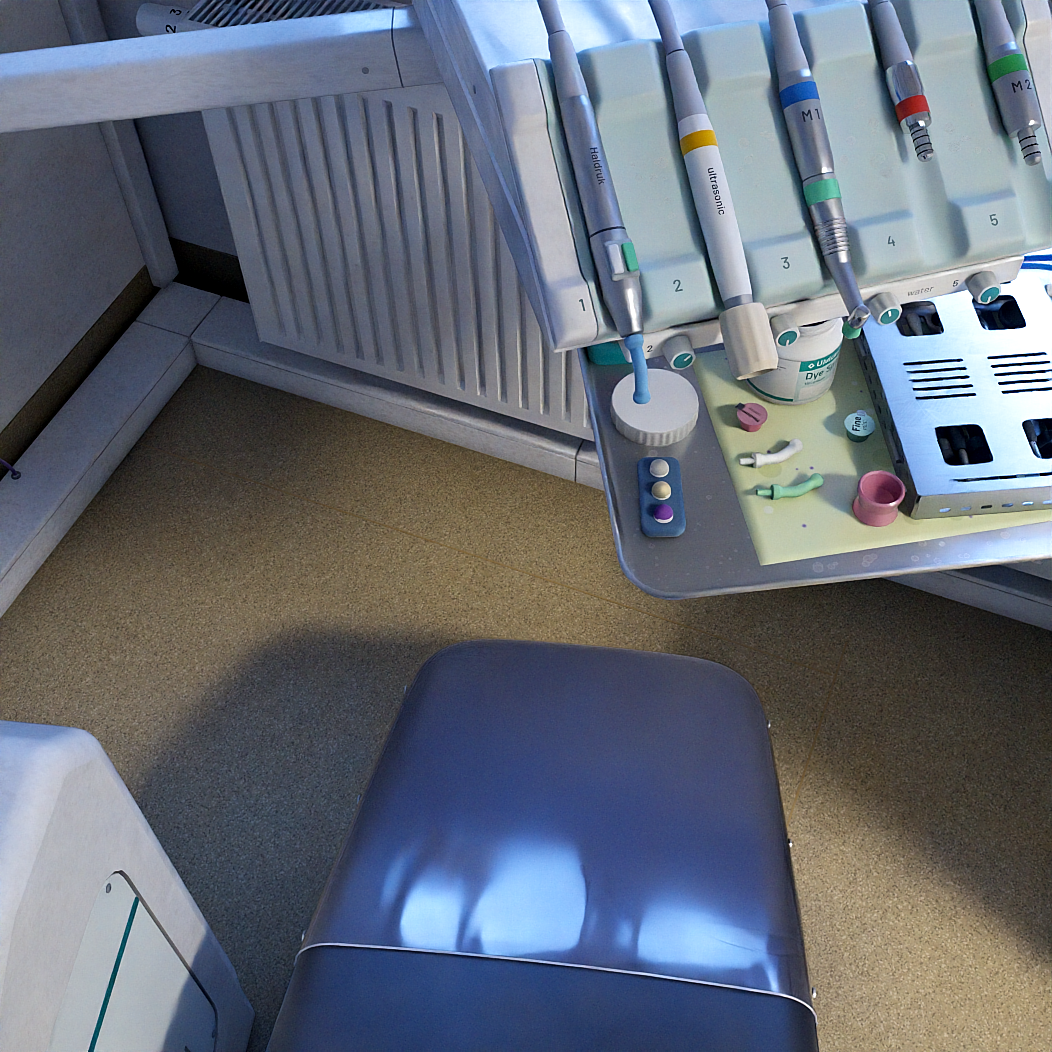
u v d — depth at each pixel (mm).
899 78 779
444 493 2035
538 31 813
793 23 773
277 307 1985
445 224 1706
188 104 1056
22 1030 939
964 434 957
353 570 1952
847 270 767
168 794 1743
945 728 1777
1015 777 1732
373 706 1815
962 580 1858
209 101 1055
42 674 1856
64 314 2036
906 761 1749
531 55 797
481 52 800
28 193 1877
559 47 757
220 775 1757
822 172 767
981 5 796
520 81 754
